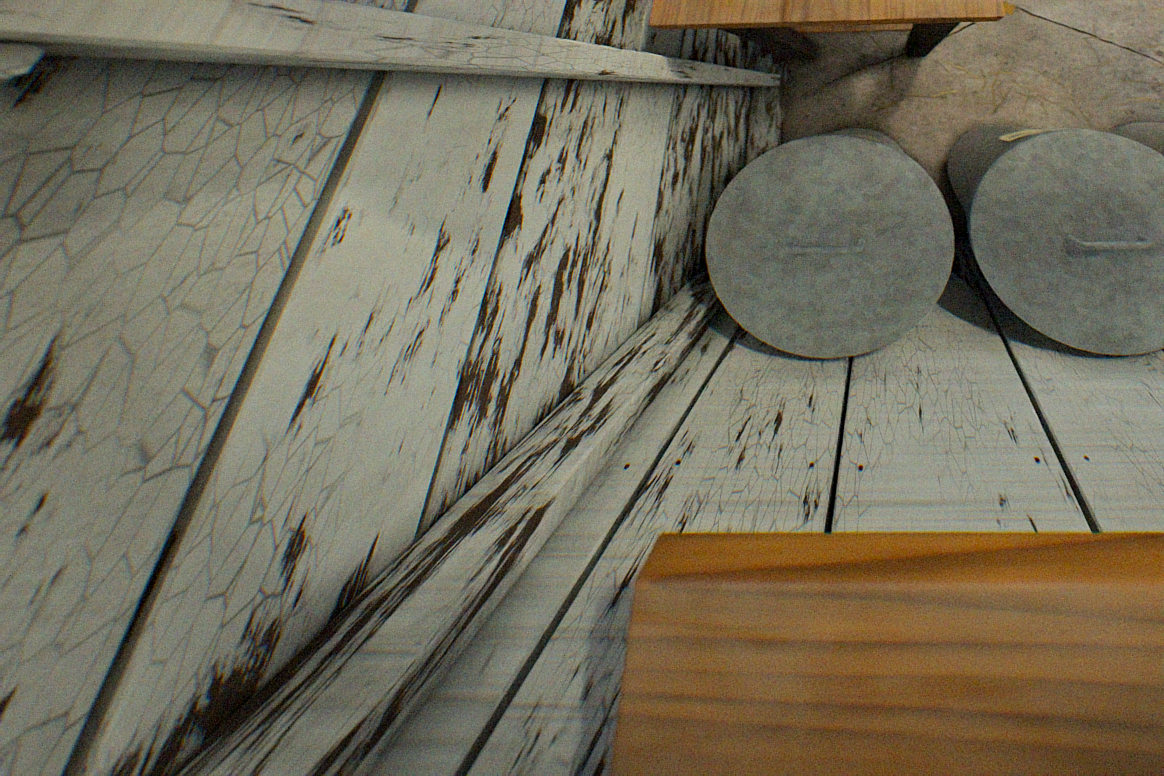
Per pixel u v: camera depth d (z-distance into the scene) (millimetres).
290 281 295
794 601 183
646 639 180
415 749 264
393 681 267
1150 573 186
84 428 215
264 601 271
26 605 198
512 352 454
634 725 171
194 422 248
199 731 244
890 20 563
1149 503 410
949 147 1272
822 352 625
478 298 420
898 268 653
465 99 417
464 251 409
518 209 469
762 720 170
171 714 236
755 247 669
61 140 213
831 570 190
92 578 215
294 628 284
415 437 360
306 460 294
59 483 208
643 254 701
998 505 412
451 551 344
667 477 451
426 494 366
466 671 300
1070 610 180
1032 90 1334
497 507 380
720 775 165
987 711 169
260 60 253
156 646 232
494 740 268
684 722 170
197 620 246
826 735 168
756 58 1333
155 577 237
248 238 272
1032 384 579
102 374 220
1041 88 1335
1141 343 617
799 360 645
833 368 624
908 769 164
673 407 551
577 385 545
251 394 271
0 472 194
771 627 180
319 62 273
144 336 233
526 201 480
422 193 375
